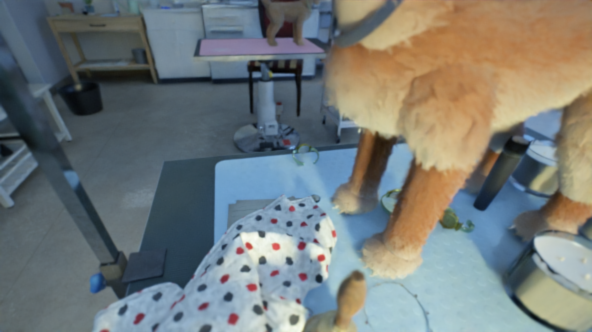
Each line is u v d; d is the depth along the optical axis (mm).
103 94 2942
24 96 243
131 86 3176
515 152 442
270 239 399
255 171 614
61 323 1007
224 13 2874
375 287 387
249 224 455
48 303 1067
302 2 1696
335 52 276
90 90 2613
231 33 2999
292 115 2607
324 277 383
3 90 232
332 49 280
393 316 355
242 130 2250
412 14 230
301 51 1661
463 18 234
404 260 384
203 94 3017
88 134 2200
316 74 3771
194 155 1979
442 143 268
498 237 471
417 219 340
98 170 1799
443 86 240
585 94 306
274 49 1690
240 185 572
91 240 347
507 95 273
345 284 231
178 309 316
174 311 315
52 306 1058
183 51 3087
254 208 510
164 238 455
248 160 651
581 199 402
